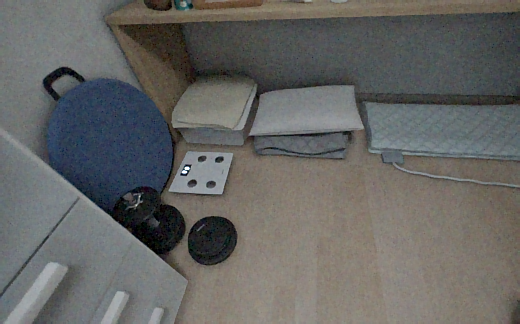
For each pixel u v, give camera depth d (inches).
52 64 29.20
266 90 63.75
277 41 53.56
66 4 30.42
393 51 51.43
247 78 58.25
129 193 30.68
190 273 35.33
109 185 35.05
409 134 49.60
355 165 47.15
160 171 45.73
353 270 33.93
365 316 30.11
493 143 45.86
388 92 58.84
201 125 48.88
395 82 56.63
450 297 30.82
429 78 54.68
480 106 54.46
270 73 59.80
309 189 44.04
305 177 46.03
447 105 55.95
